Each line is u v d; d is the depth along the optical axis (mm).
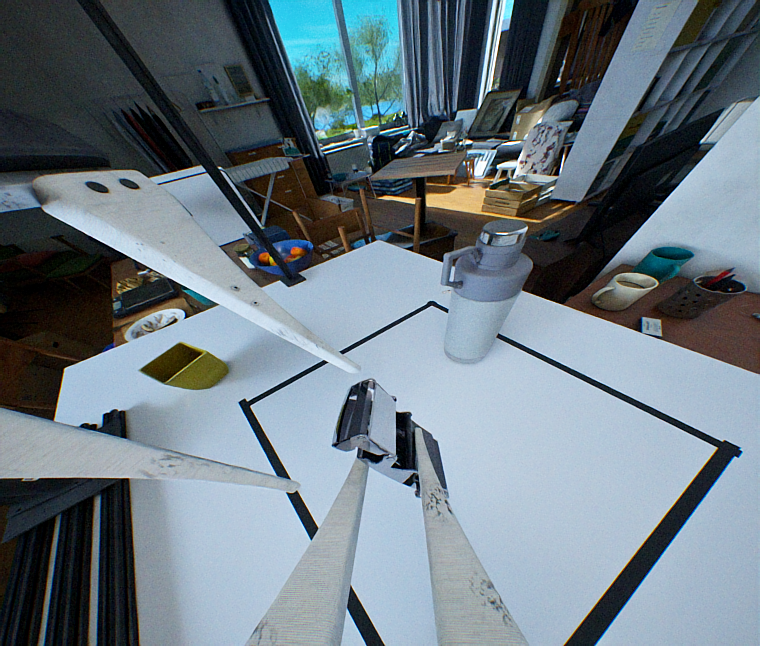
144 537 293
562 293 1234
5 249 2579
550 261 965
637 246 684
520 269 222
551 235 1228
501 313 272
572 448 297
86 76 2294
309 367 447
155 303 917
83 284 2896
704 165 508
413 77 3649
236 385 441
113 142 2646
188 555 275
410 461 102
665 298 605
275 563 260
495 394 359
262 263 906
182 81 2616
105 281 2868
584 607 211
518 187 2600
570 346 400
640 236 664
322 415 375
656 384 337
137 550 285
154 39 2354
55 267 2533
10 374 830
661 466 272
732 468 262
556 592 219
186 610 244
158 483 336
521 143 3205
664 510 247
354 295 589
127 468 54
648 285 548
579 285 1269
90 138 2547
